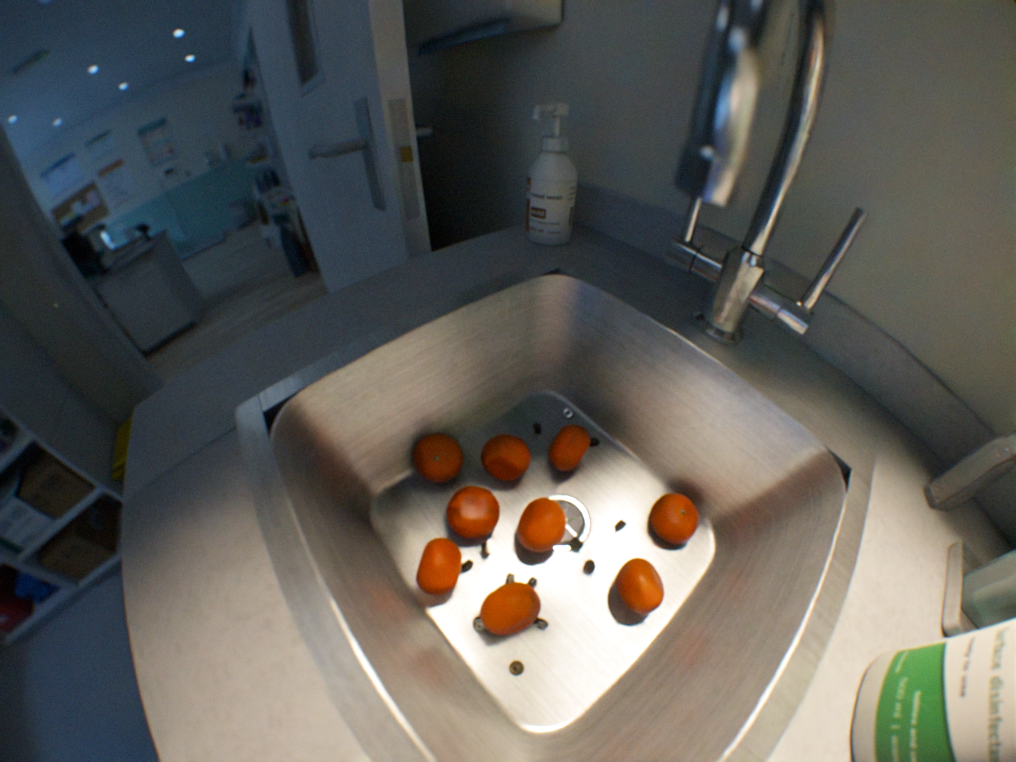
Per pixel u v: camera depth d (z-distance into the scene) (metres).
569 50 0.271
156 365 1.653
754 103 0.057
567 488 0.342
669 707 0.136
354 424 0.271
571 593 0.271
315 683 0.104
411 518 0.322
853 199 0.157
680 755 0.093
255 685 0.098
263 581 0.133
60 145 1.164
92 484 0.592
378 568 0.236
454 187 0.623
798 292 0.237
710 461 0.277
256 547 0.144
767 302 0.202
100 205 2.040
